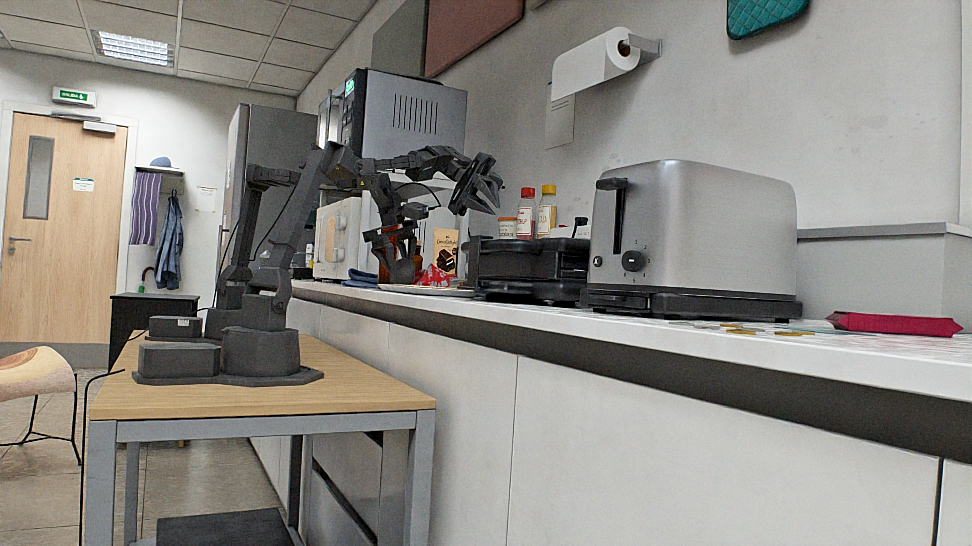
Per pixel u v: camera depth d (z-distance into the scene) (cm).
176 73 514.5
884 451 38.8
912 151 93.7
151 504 224.4
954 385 33.8
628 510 59.9
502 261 104.7
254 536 148.2
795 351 43.0
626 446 60.8
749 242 75.8
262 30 411.2
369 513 128.7
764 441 47.0
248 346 99.3
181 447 299.3
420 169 133.8
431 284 144.5
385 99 181.9
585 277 93.1
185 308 298.1
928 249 75.8
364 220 175.3
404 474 112.5
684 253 70.9
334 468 154.8
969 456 38.6
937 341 55.2
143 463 270.3
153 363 91.7
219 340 145.7
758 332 54.2
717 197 73.1
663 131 143.6
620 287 75.3
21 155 468.2
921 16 93.1
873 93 99.7
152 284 515.0
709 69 132.0
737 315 75.3
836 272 86.8
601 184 75.8
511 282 94.2
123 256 503.2
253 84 534.8
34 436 295.9
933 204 90.5
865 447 40.0
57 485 234.3
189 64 488.0
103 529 74.5
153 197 496.5
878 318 65.4
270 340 100.6
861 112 101.4
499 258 105.6
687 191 71.3
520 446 78.1
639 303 72.1
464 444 91.9
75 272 487.6
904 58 95.3
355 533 136.6
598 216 80.6
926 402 41.3
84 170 489.6
